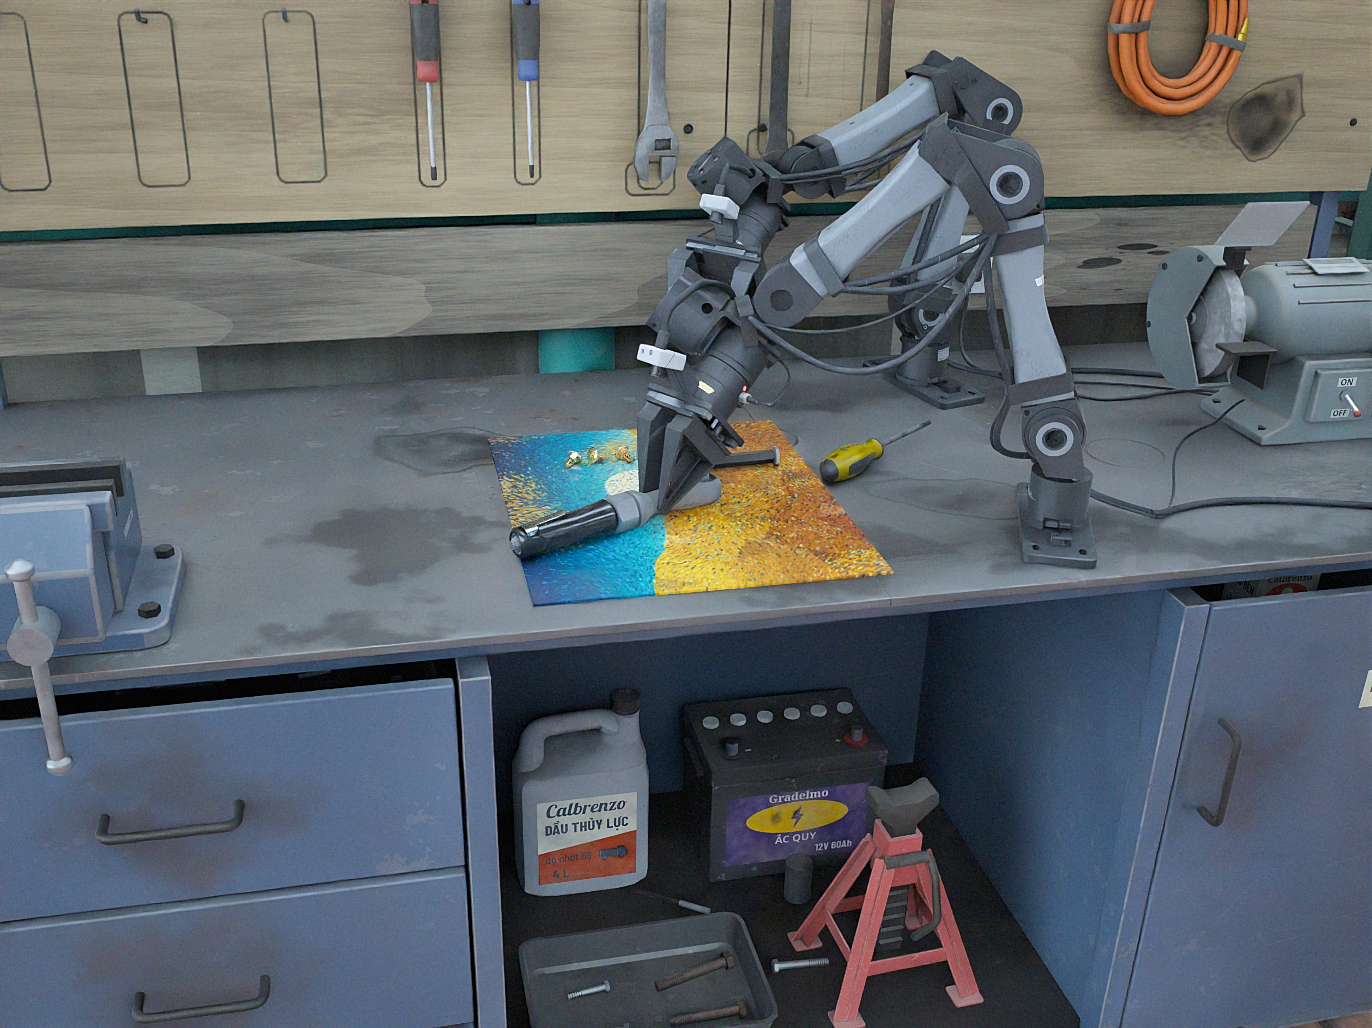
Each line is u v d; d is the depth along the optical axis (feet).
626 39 5.562
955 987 5.908
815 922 6.074
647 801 6.361
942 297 5.876
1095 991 5.530
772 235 5.588
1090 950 5.643
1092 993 5.556
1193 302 5.436
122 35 5.136
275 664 3.925
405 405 5.795
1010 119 5.621
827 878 6.570
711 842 6.416
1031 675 5.991
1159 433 5.686
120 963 4.317
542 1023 5.677
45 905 4.167
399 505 4.868
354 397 5.872
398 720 4.176
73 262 5.473
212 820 4.175
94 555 3.607
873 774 6.464
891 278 4.431
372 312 5.833
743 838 6.445
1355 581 6.710
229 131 5.365
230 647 3.946
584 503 4.889
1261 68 6.245
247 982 4.460
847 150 5.515
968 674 6.652
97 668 3.824
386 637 4.019
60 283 5.495
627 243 5.960
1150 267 6.592
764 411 5.820
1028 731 6.060
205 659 3.882
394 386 6.010
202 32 5.195
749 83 5.749
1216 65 6.030
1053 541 4.602
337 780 4.216
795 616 4.494
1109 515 4.920
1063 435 4.563
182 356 6.243
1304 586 6.537
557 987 5.866
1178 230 6.542
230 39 5.228
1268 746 5.065
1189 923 5.374
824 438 5.549
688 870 6.603
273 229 6.107
